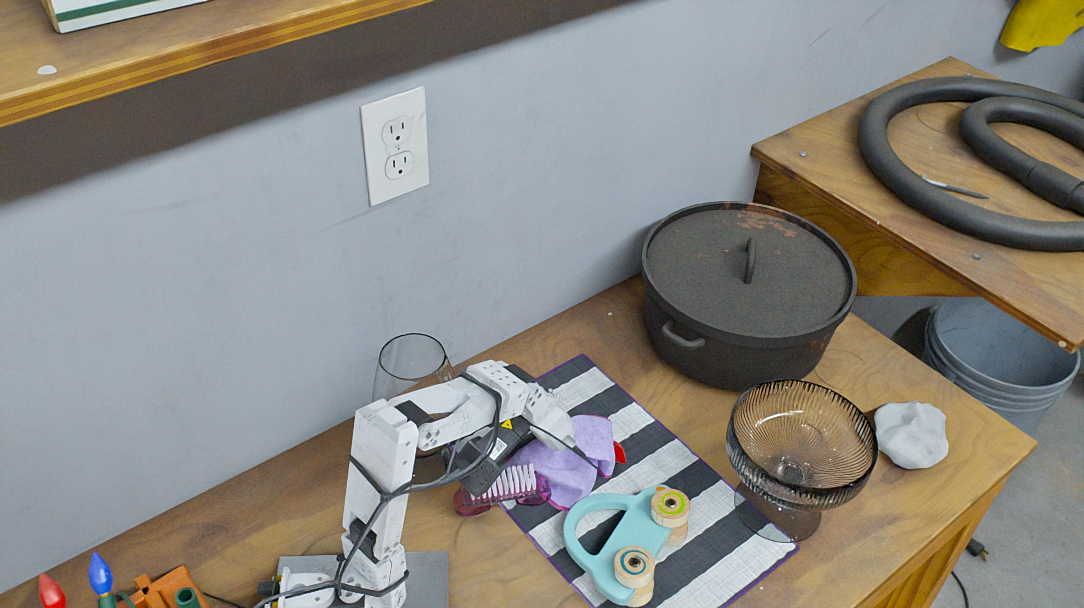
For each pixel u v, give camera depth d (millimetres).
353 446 782
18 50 513
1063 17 1611
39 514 893
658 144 1190
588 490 1007
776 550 983
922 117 1400
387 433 746
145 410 907
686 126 1206
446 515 1006
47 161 712
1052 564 1977
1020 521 2061
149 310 847
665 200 1268
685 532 975
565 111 1049
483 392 839
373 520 760
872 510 1027
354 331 1030
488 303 1151
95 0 526
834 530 1006
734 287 1121
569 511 983
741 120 1277
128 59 509
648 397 1144
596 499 994
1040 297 1093
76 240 764
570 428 943
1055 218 1215
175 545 964
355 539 822
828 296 1120
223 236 854
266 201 863
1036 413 1934
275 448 1054
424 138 935
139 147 755
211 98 771
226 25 542
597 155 1126
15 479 853
